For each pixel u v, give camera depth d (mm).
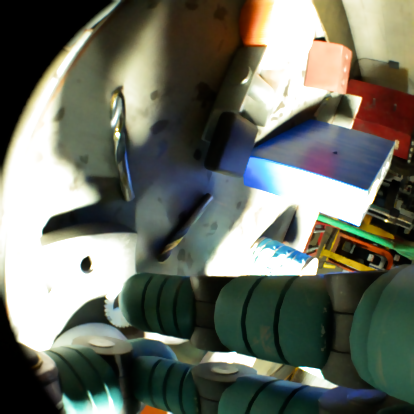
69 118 104
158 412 235
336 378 54
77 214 136
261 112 240
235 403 70
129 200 167
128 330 212
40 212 107
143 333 233
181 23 137
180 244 248
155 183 194
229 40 188
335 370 55
